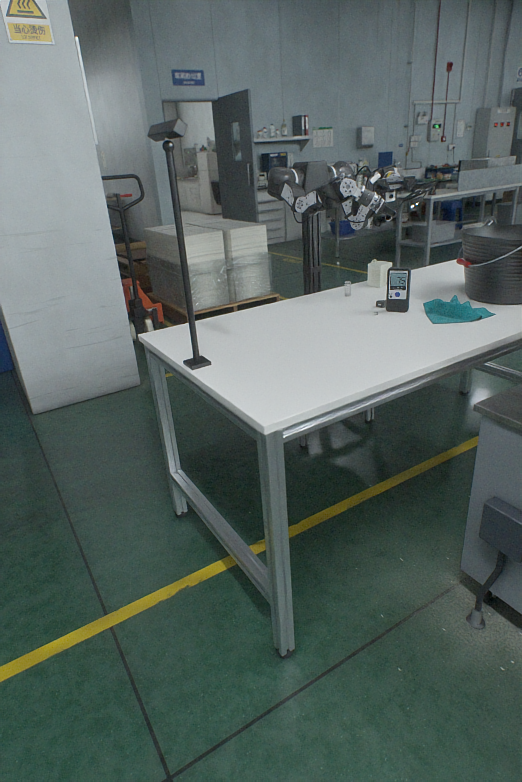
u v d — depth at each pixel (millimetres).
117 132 8101
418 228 5466
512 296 1647
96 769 1156
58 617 1556
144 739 1209
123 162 8256
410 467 2154
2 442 2604
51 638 1488
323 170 2046
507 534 1246
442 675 1303
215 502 2024
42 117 2414
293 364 1326
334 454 2287
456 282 1992
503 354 1445
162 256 4370
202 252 4108
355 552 1720
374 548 1731
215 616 1518
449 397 2724
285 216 7920
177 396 2974
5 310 2611
